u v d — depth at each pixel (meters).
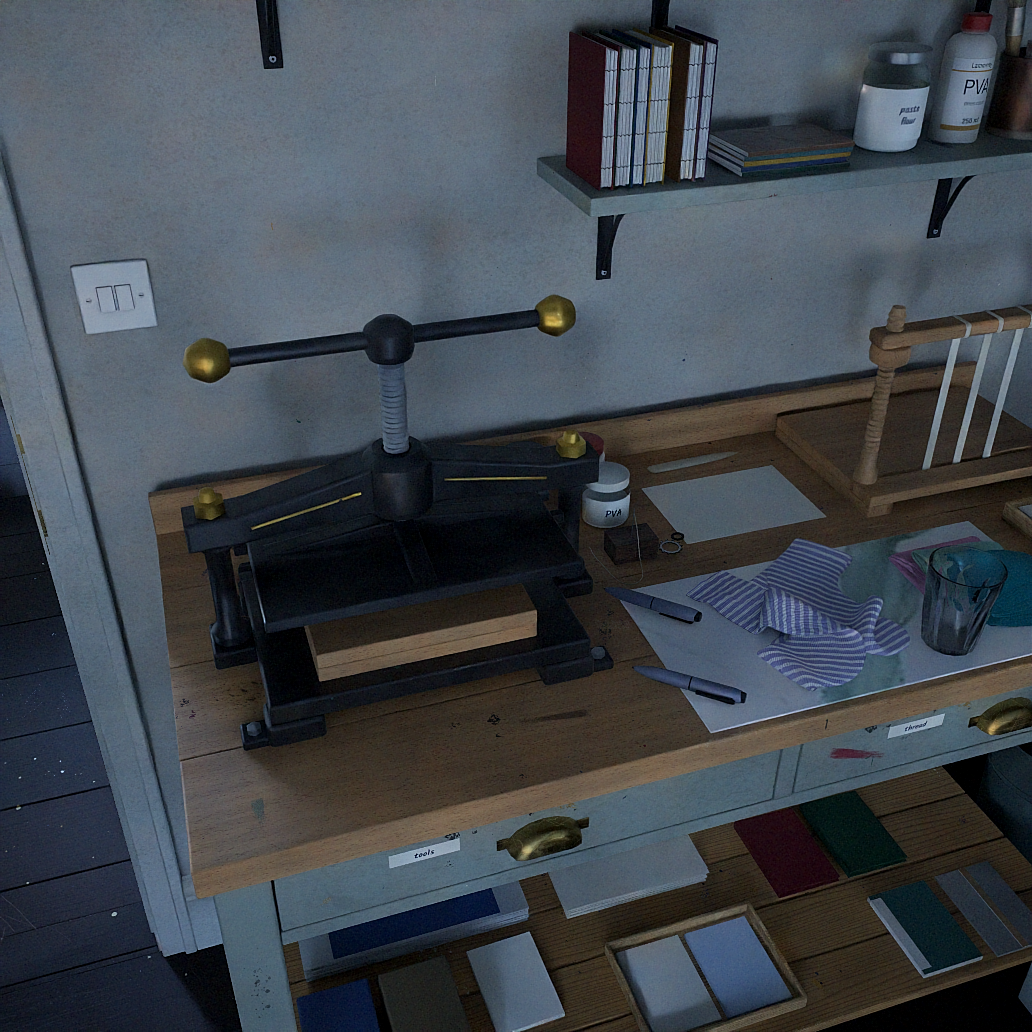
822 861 1.844
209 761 1.120
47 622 2.731
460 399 1.562
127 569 1.533
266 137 1.297
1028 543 1.452
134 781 1.710
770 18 1.418
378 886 1.138
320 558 1.155
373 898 1.145
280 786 1.091
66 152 1.238
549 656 1.192
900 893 1.792
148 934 1.974
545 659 1.192
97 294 1.318
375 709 1.184
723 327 1.641
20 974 1.909
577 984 1.665
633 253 1.529
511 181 1.420
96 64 1.203
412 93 1.324
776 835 1.888
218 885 1.021
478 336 1.519
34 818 2.202
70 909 2.020
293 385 1.470
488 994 1.642
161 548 1.444
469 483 1.179
